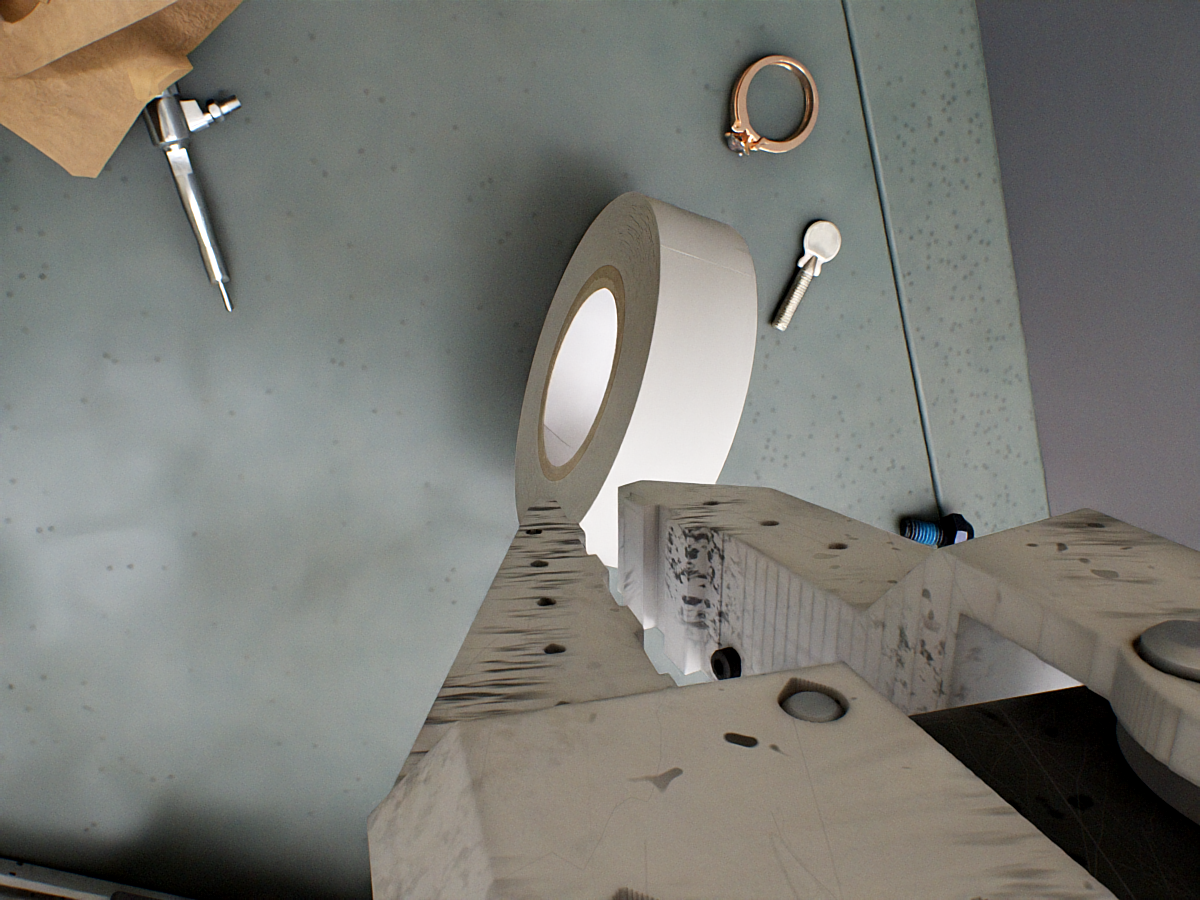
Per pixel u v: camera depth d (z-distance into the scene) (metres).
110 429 0.214
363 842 0.256
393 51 0.210
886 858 0.051
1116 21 0.382
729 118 0.233
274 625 0.235
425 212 0.220
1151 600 0.070
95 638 0.224
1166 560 0.075
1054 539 0.079
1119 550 0.077
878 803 0.055
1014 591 0.071
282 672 0.238
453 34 0.212
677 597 0.117
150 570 0.224
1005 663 0.081
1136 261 0.416
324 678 0.242
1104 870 0.056
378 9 0.207
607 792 0.056
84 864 0.237
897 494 0.273
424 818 0.059
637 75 0.225
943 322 0.263
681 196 0.235
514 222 0.226
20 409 0.208
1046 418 0.511
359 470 0.231
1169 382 0.423
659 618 0.126
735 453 0.257
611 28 0.221
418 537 0.239
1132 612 0.068
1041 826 0.059
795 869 0.051
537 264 0.230
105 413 0.213
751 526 0.111
